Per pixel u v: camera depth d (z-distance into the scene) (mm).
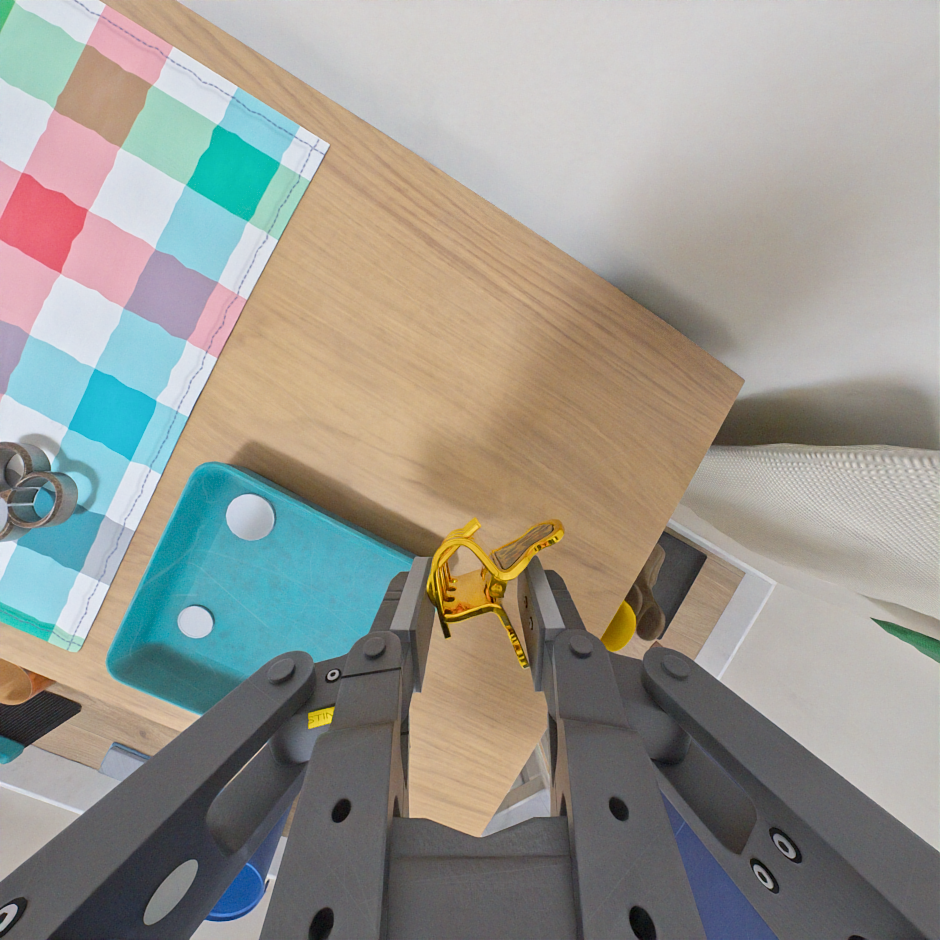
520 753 181
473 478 163
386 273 149
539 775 314
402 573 103
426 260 150
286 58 158
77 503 143
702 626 1108
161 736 947
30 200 129
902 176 89
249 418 149
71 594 147
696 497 313
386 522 160
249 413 148
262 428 150
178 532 134
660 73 97
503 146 146
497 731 178
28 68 125
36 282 133
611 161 129
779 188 108
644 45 93
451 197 148
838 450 139
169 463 147
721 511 309
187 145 134
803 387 188
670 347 167
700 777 58
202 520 142
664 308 190
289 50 153
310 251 144
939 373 136
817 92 84
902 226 99
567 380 163
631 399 167
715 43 85
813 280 130
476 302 154
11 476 139
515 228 153
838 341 149
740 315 166
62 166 129
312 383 150
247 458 150
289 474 153
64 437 140
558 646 67
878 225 102
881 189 94
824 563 276
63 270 133
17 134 126
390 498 159
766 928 681
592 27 95
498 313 156
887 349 139
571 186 148
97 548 146
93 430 141
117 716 927
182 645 151
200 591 150
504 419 161
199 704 140
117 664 134
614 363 164
